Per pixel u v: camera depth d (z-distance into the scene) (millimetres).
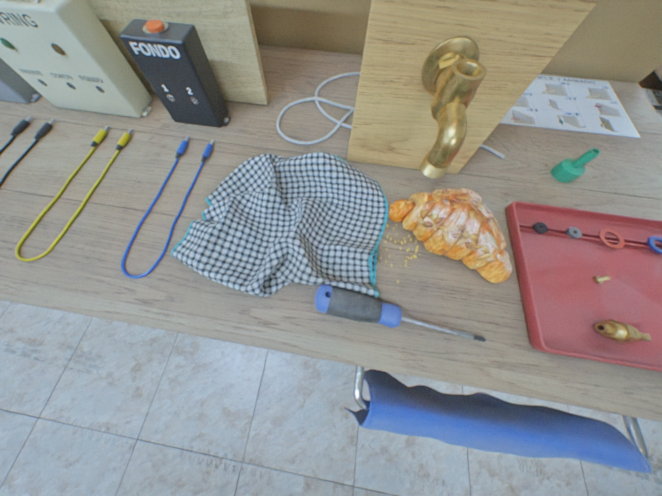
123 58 370
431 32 214
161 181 360
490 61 227
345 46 498
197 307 283
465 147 320
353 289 272
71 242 317
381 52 235
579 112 430
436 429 270
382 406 273
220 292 290
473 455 887
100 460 874
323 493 840
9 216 333
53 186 355
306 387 975
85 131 403
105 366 1002
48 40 314
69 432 908
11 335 1051
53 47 318
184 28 300
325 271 294
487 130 292
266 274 266
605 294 288
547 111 430
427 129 304
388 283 296
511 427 269
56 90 389
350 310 254
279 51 506
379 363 259
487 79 241
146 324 274
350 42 490
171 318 277
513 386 251
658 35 406
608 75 469
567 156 386
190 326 274
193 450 888
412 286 295
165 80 340
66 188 354
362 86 268
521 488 849
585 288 291
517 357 262
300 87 456
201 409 941
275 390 970
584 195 354
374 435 910
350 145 349
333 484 850
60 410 937
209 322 276
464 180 364
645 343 265
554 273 299
